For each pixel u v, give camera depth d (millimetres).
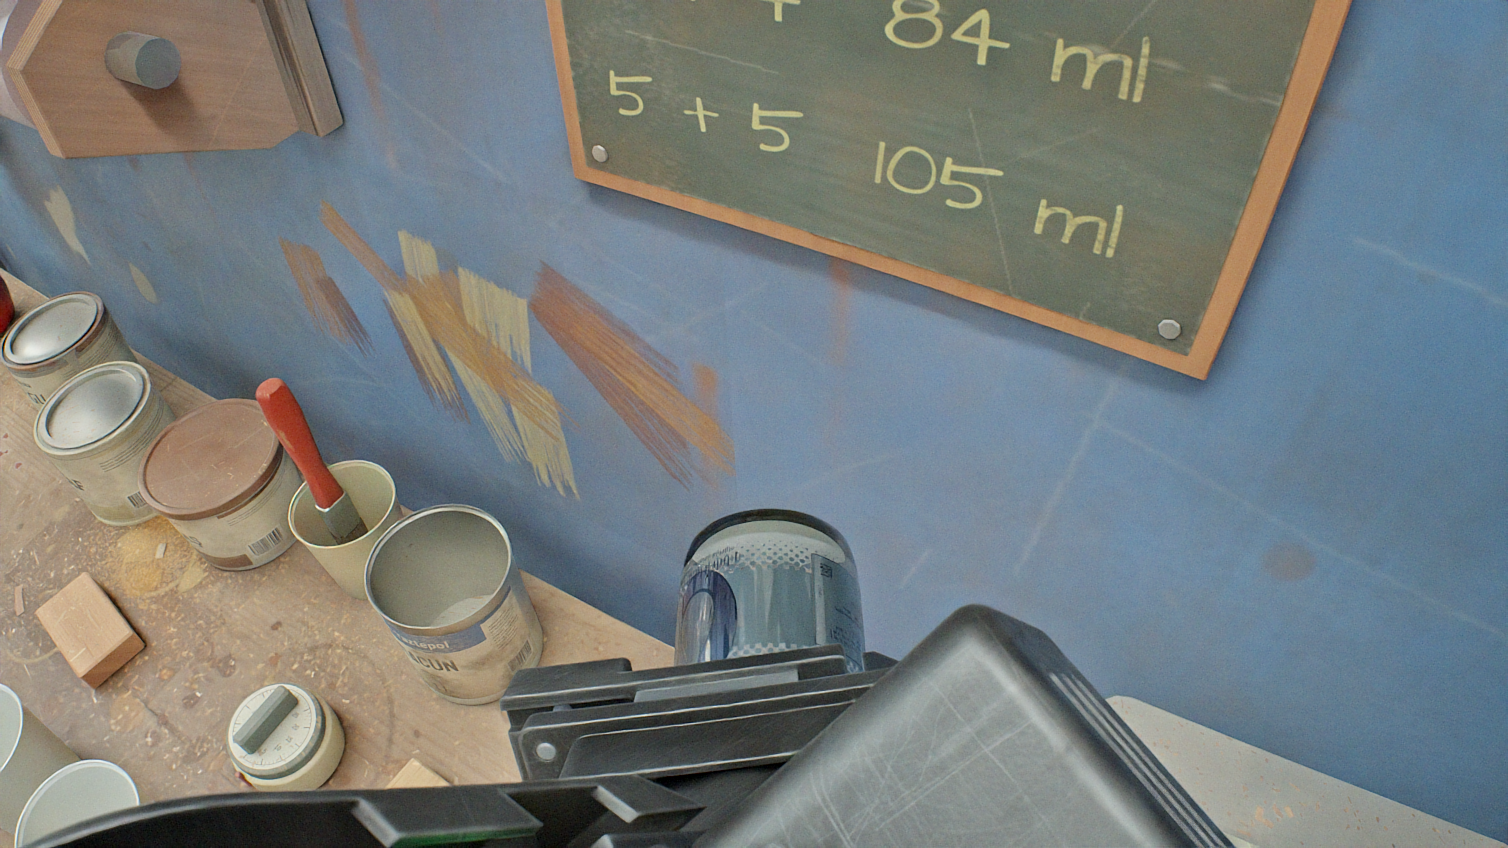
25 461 809
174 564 730
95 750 611
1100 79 291
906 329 419
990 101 316
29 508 769
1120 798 91
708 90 372
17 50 360
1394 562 365
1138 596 462
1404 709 418
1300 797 302
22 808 528
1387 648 398
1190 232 311
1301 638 423
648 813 121
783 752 194
